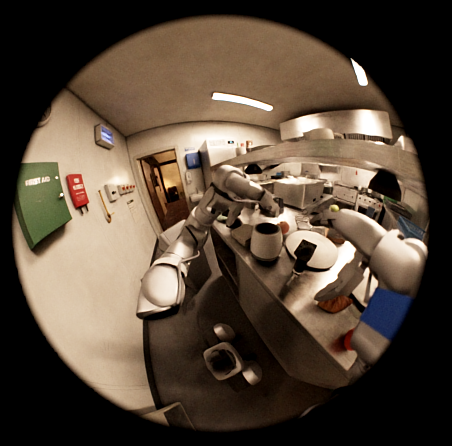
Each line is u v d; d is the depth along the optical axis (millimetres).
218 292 1138
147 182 2049
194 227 280
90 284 365
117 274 729
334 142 104
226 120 1927
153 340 602
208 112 1477
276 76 468
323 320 145
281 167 3145
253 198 233
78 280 271
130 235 1246
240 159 418
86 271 375
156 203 2506
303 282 276
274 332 330
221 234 651
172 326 779
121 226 1071
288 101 973
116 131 937
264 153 291
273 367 331
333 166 1630
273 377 244
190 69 398
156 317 119
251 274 412
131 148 1474
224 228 704
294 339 197
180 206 5248
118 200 1099
